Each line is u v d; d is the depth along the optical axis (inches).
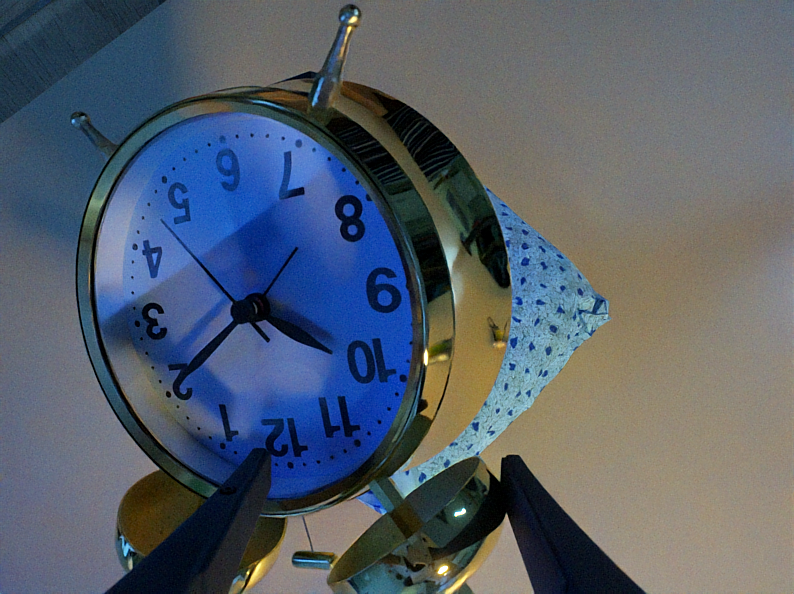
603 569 4.06
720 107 14.05
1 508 11.84
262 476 5.67
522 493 5.24
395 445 5.38
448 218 5.61
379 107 6.17
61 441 12.19
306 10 15.25
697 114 14.01
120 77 14.81
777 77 14.24
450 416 6.17
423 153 5.89
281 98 5.42
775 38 14.57
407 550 5.00
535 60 14.60
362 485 5.61
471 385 6.18
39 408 12.41
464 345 5.69
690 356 12.33
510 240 11.88
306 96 5.60
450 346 5.40
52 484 11.95
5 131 14.43
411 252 5.01
